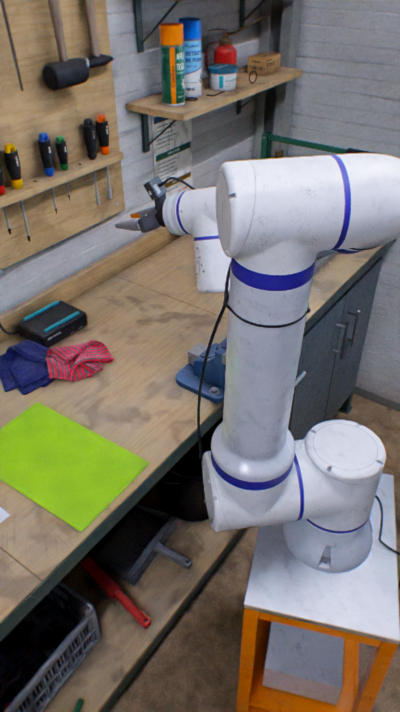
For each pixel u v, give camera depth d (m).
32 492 1.149
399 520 2.163
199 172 2.084
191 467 2.121
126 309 1.695
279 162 0.699
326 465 1.077
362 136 2.108
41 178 1.450
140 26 1.594
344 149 1.974
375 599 1.164
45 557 1.033
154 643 1.662
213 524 1.098
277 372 0.858
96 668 1.582
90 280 1.767
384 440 2.496
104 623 1.682
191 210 1.258
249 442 0.967
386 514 1.329
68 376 1.406
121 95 1.638
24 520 1.097
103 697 1.524
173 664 1.750
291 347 0.837
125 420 1.316
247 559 2.033
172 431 1.286
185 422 1.309
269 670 1.435
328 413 2.303
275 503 1.071
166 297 1.748
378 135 2.072
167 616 1.697
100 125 1.540
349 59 2.002
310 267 0.758
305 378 1.883
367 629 1.115
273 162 0.699
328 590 1.179
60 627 1.597
